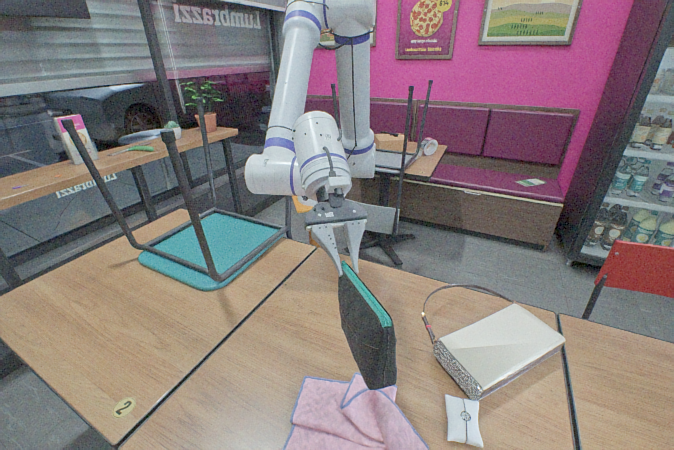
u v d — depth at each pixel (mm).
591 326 715
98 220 1764
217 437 517
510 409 550
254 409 560
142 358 658
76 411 553
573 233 2014
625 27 1818
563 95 2164
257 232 1099
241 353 669
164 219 1237
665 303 1764
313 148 581
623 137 1598
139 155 1507
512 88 2289
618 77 1784
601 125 1918
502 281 1983
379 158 1863
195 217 705
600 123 1944
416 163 1824
